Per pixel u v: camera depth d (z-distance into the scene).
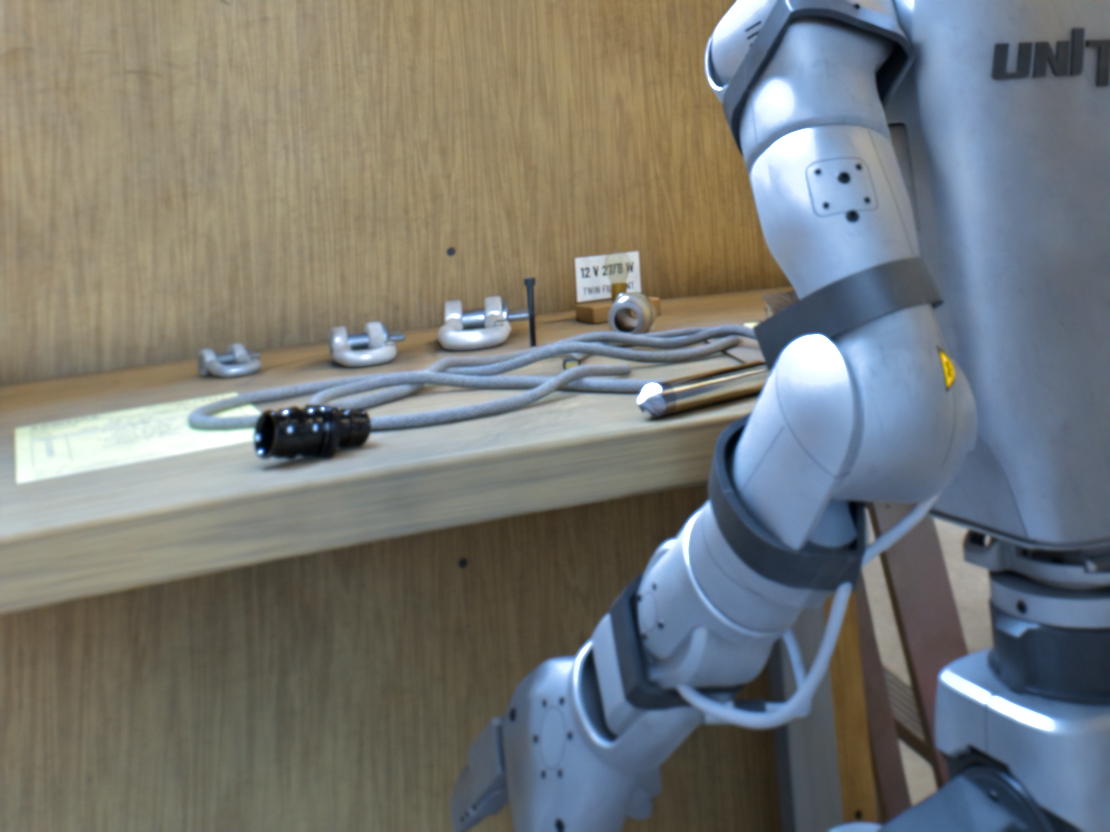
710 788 1.445
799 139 0.627
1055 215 0.686
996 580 0.740
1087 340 0.689
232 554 0.736
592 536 1.436
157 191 1.345
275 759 1.324
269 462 0.809
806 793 1.404
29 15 1.330
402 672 1.365
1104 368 0.693
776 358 0.614
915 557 1.837
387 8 1.433
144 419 1.000
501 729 0.779
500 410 0.891
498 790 0.776
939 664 1.825
